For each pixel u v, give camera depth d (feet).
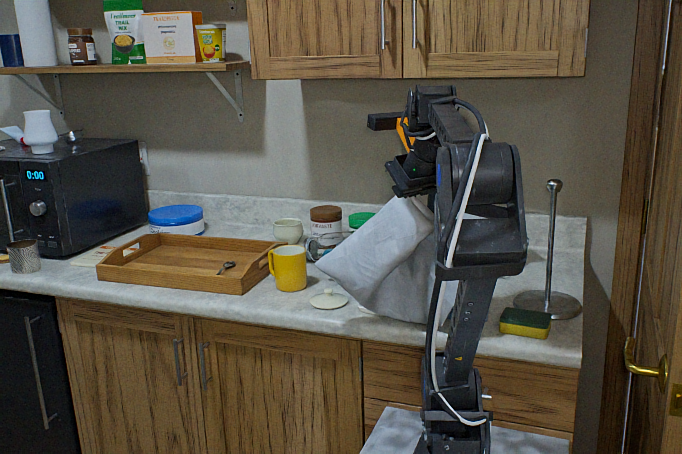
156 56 6.234
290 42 5.174
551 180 4.376
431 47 4.792
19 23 6.548
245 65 5.986
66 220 5.967
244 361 5.083
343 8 4.945
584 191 5.645
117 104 7.147
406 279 4.349
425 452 3.103
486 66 4.669
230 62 5.940
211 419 5.347
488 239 2.173
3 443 6.365
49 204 5.848
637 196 5.459
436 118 3.055
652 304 4.440
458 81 5.764
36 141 5.998
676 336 3.125
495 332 4.279
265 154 6.663
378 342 4.576
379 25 4.861
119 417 5.765
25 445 6.251
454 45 4.729
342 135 6.303
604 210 5.629
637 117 5.292
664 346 3.627
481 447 2.994
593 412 6.177
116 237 6.680
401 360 4.550
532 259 5.618
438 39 4.758
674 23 4.718
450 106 3.173
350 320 4.537
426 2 4.695
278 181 6.696
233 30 6.404
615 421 6.077
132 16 6.355
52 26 7.166
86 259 5.914
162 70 5.906
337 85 6.179
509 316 4.269
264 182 6.759
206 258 5.848
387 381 4.639
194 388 5.319
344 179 6.425
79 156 6.052
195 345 5.190
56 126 7.540
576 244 5.728
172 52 6.171
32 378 5.942
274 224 6.182
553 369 4.168
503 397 4.349
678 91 3.926
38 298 5.689
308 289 5.124
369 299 4.269
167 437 5.620
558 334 4.223
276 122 6.517
